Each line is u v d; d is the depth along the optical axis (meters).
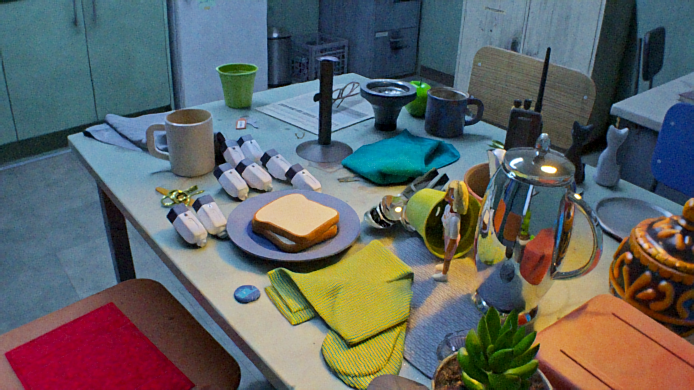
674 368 0.444
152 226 0.776
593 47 2.617
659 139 1.237
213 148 0.932
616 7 2.590
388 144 0.987
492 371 0.408
